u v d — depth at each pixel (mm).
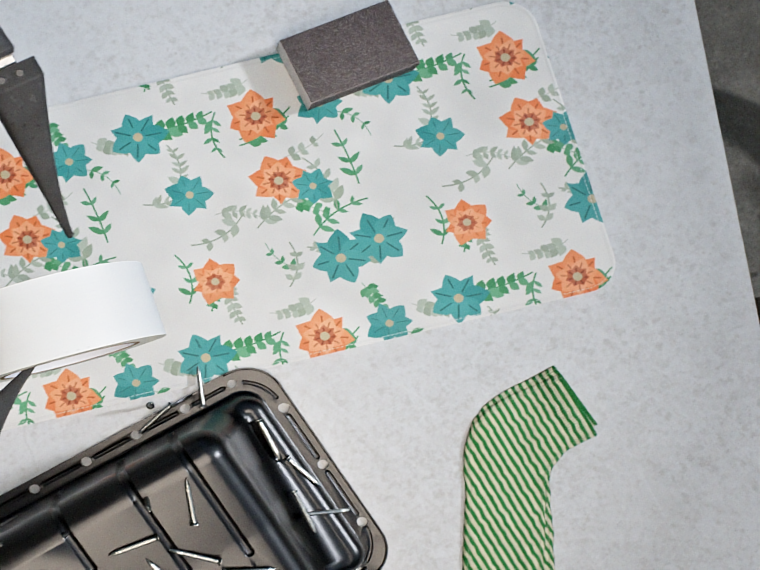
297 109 998
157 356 984
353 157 995
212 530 863
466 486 977
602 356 988
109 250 990
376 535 974
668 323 990
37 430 984
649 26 1007
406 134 997
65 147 996
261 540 869
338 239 991
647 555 977
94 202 993
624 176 998
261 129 997
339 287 988
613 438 983
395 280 988
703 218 996
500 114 998
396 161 995
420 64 1001
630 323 990
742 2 1833
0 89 604
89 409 981
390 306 987
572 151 996
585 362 987
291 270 989
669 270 993
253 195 993
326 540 924
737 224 995
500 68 1000
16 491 975
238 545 868
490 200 993
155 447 899
